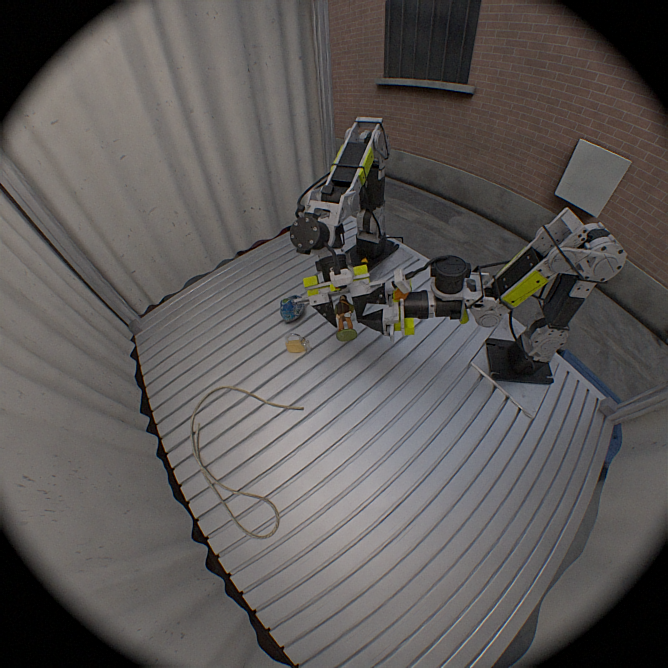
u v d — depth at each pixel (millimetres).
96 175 393
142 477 347
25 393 186
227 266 856
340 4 1667
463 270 377
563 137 1339
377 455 462
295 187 864
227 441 485
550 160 1569
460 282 393
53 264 372
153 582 193
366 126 456
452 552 325
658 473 219
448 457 445
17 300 230
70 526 145
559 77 1031
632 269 1403
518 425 465
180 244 717
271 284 779
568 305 325
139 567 188
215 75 429
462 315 453
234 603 271
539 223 2045
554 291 368
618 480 300
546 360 458
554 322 368
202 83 417
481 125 1868
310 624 256
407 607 269
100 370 415
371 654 216
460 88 1676
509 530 330
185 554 278
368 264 784
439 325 666
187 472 436
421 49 1635
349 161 445
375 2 1462
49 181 314
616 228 1385
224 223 782
